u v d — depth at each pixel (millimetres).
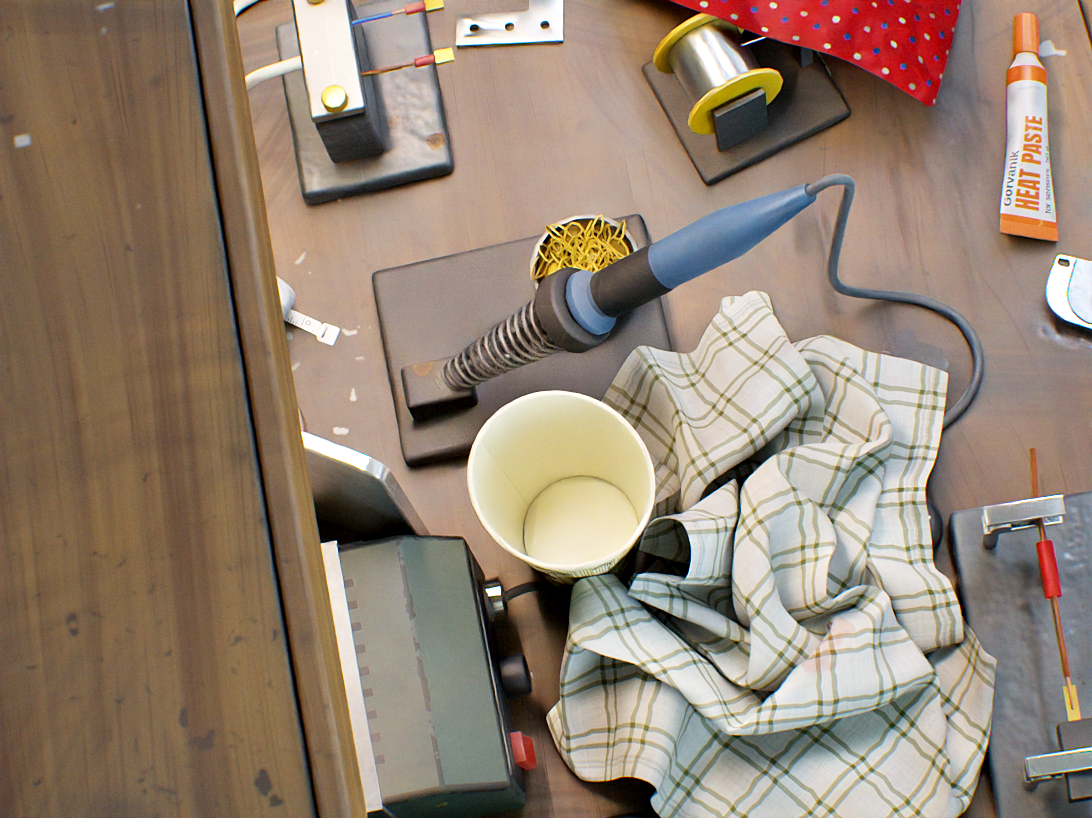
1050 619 1245
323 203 1376
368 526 1282
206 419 596
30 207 619
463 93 1387
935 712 1234
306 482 603
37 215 618
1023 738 1228
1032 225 1315
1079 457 1284
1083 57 1352
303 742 570
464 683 1203
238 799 567
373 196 1374
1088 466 1282
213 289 606
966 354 1308
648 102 1372
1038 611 1246
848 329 1320
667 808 1241
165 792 569
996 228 1327
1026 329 1309
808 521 1244
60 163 621
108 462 596
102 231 614
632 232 1335
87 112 625
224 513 588
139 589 585
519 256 1338
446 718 1190
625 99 1374
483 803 1220
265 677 575
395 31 1387
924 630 1248
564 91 1380
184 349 602
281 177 1384
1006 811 1218
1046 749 1225
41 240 615
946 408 1301
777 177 1350
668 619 1268
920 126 1350
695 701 1214
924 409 1296
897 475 1275
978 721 1230
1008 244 1324
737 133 1337
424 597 1209
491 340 1263
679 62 1316
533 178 1366
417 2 1392
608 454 1264
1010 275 1319
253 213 610
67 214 617
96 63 629
